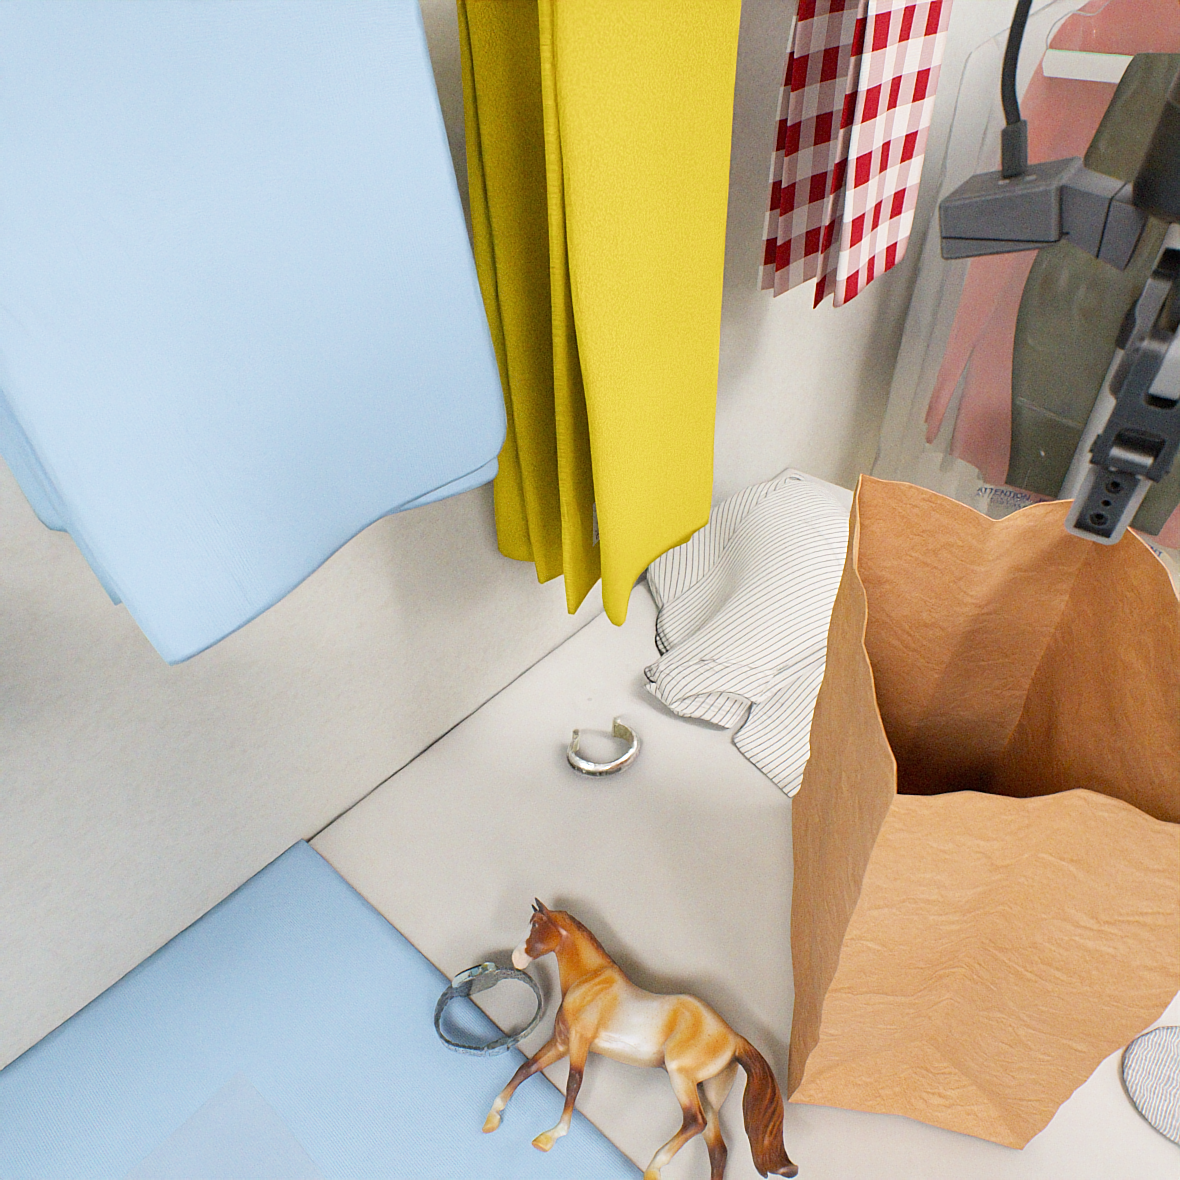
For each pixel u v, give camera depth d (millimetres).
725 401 1004
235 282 331
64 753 541
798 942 637
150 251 301
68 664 518
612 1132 565
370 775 788
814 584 858
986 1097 545
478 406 427
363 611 691
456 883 713
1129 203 295
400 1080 593
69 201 275
